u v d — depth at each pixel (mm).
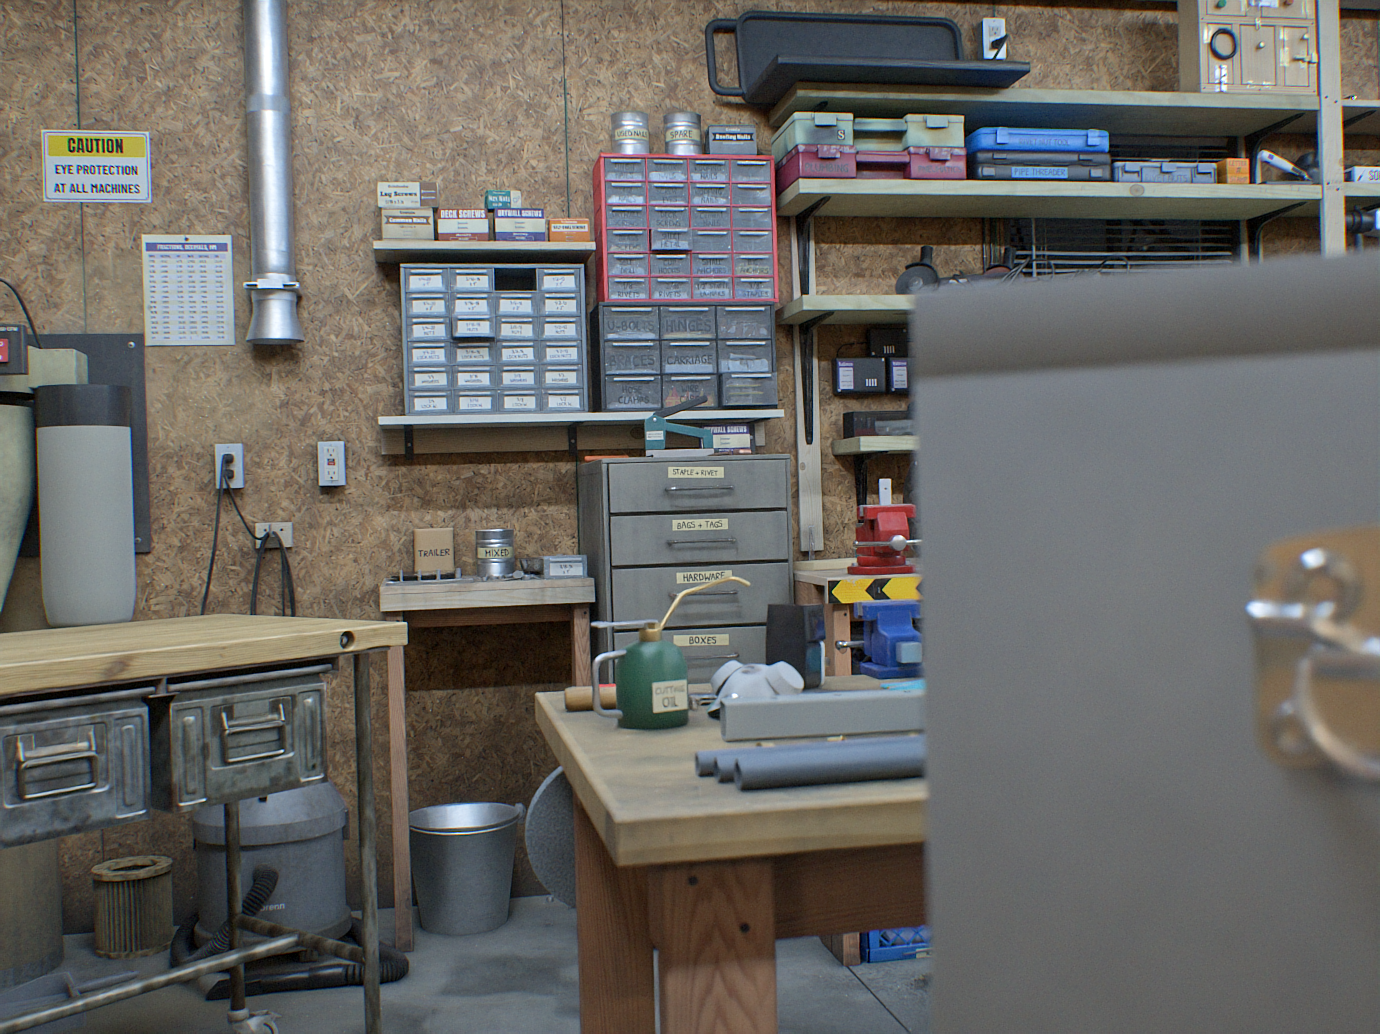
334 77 3681
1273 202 3912
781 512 3335
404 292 3554
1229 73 3832
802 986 3022
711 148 3750
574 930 3470
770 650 1754
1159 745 385
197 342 3613
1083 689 393
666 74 3848
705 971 1106
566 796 1782
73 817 2025
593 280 3811
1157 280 383
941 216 3966
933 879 412
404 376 3555
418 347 3696
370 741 2434
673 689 1472
